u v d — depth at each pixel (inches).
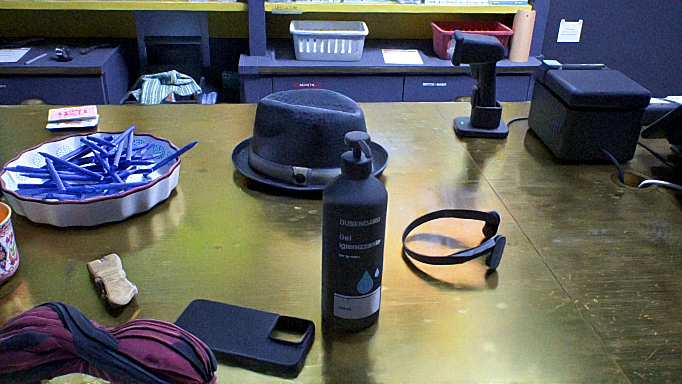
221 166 41.31
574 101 41.27
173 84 93.52
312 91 41.00
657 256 32.87
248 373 24.27
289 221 35.02
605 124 42.11
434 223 35.31
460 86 95.16
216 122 48.56
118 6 89.84
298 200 37.32
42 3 88.52
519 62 95.81
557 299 29.20
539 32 97.83
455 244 33.34
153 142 40.68
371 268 25.45
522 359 25.45
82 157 40.82
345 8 93.54
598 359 25.59
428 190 39.04
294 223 34.84
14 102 88.78
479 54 44.70
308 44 97.94
